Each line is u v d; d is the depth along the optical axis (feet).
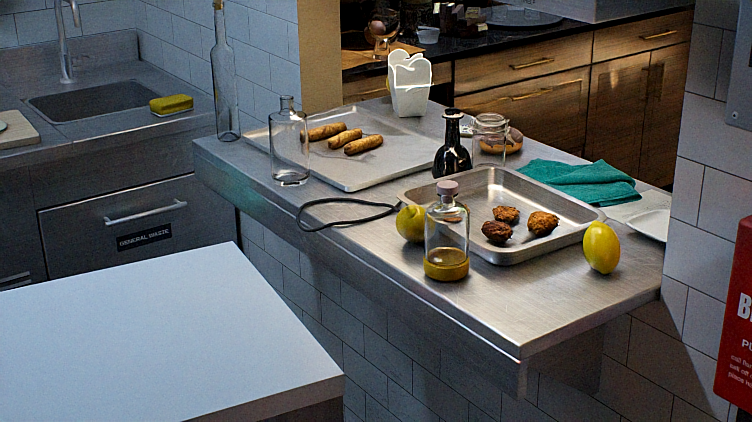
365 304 7.541
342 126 7.090
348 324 7.861
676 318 4.886
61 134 8.028
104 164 8.140
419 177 6.343
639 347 5.156
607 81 12.106
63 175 7.958
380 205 5.881
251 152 6.829
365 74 9.744
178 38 9.314
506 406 6.307
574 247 5.347
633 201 5.918
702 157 4.503
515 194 6.017
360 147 6.718
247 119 8.483
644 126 12.856
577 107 11.932
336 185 6.167
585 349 5.234
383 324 7.384
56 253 8.135
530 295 4.851
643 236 5.464
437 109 7.678
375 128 7.231
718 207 4.498
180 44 9.310
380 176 6.335
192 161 8.630
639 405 5.267
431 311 4.965
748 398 4.457
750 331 4.353
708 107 4.405
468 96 10.783
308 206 5.929
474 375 6.527
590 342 5.240
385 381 7.582
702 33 4.333
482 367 4.708
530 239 5.435
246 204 6.562
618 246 4.995
